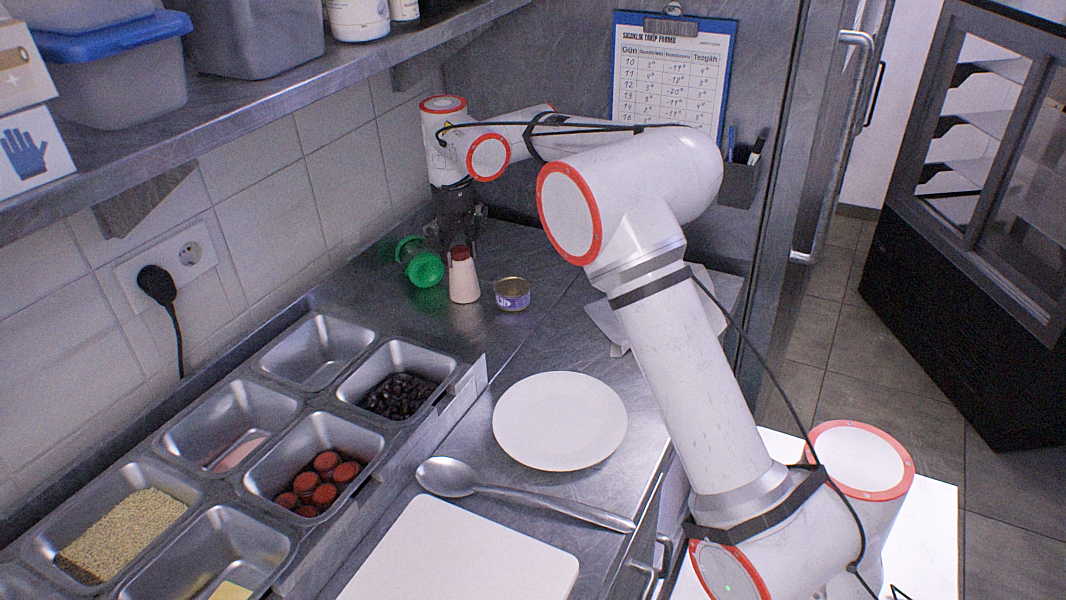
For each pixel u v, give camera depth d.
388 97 1.346
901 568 0.874
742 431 0.695
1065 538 1.857
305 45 0.844
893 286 2.557
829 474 0.740
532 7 1.297
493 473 0.976
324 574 0.836
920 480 0.986
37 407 0.878
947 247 2.233
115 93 0.783
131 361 0.982
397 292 1.356
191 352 1.073
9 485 0.870
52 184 0.586
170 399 1.004
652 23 1.188
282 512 0.842
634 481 0.957
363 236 1.383
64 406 0.909
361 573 0.835
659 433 1.029
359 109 1.280
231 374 1.061
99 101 0.762
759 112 1.204
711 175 0.741
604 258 0.697
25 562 0.799
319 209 1.250
